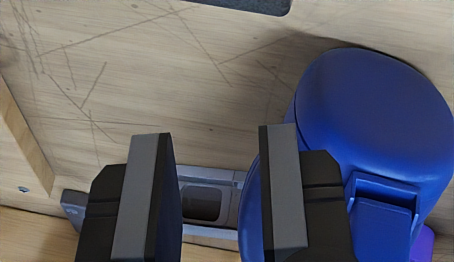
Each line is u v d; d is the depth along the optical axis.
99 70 0.437
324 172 0.152
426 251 0.528
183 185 0.531
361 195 0.312
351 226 0.299
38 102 0.487
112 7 0.381
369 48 0.370
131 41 0.405
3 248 0.657
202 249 0.653
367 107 0.332
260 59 0.396
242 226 0.401
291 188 0.142
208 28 0.382
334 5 0.347
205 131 0.476
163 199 0.146
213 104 0.446
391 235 0.299
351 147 0.313
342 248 0.135
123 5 0.378
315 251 0.127
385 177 0.312
